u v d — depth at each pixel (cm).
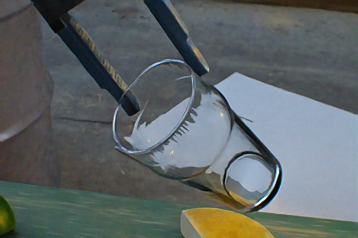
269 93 207.6
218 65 228.4
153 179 164.0
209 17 273.5
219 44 246.2
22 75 129.5
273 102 202.1
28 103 134.0
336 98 206.9
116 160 171.7
